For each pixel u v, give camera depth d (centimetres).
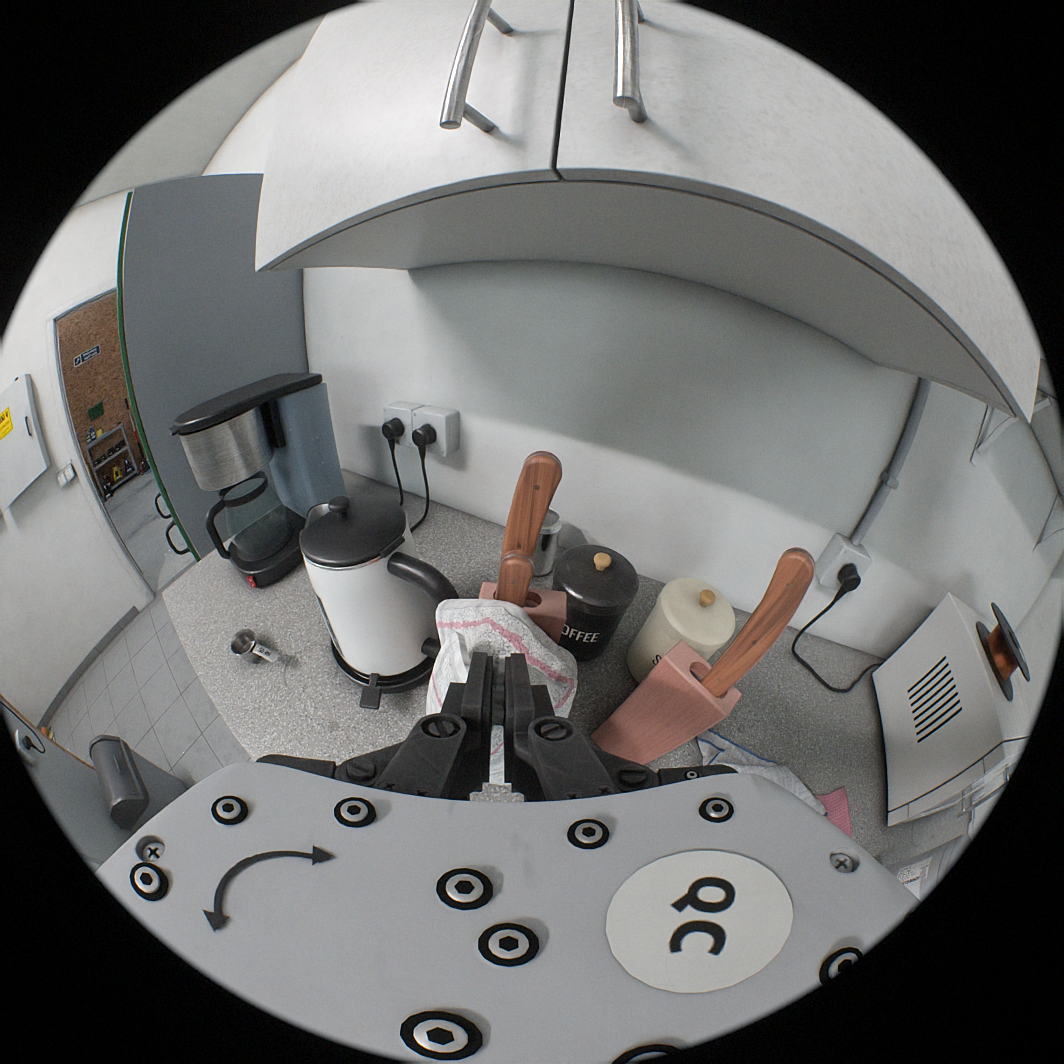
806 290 14.6
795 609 12.3
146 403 29.7
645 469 47.7
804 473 34.9
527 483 17.6
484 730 7.0
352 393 66.2
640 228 16.6
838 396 26.7
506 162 10.0
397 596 30.4
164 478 39.5
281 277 46.6
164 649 93.1
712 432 39.6
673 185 8.7
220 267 30.8
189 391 39.2
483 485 64.0
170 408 36.1
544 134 8.1
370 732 30.9
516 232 22.8
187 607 37.2
